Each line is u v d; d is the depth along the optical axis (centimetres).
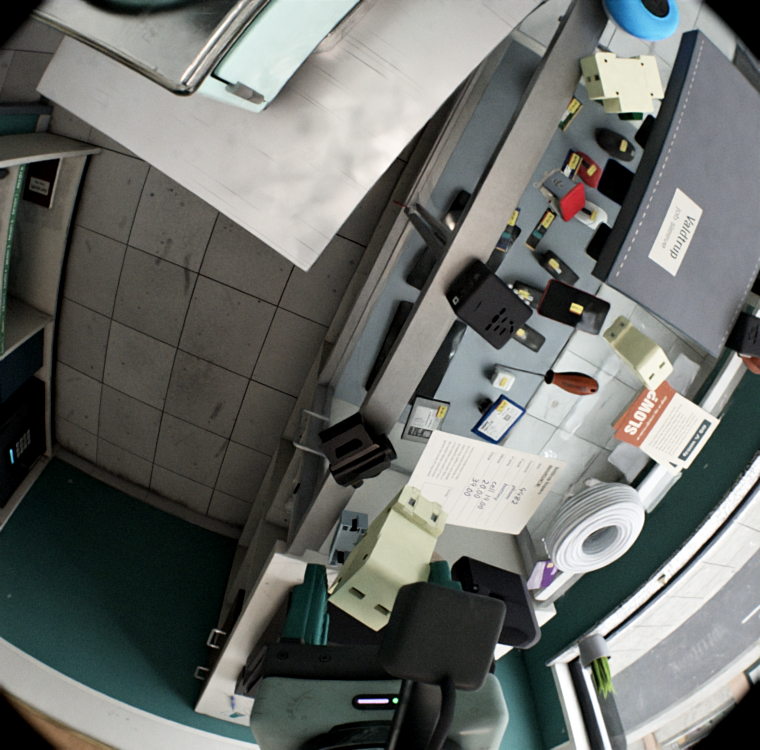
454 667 8.0
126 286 139.3
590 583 175.3
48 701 79.6
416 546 25.4
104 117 34.3
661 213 38.1
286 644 15.9
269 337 150.1
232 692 95.0
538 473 57.5
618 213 41.5
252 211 40.4
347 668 14.6
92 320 144.4
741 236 38.5
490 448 55.1
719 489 128.6
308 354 153.4
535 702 162.5
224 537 184.6
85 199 123.4
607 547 59.3
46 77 30.6
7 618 93.8
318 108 36.0
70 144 105.5
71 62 30.4
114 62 31.5
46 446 158.8
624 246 40.0
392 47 33.3
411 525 26.7
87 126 111.3
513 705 158.7
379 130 37.2
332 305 145.5
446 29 32.3
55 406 161.6
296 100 35.5
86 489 163.5
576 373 48.8
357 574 22.3
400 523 26.4
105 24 12.9
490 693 12.6
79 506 154.2
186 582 154.6
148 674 111.8
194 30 13.8
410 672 7.9
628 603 145.7
